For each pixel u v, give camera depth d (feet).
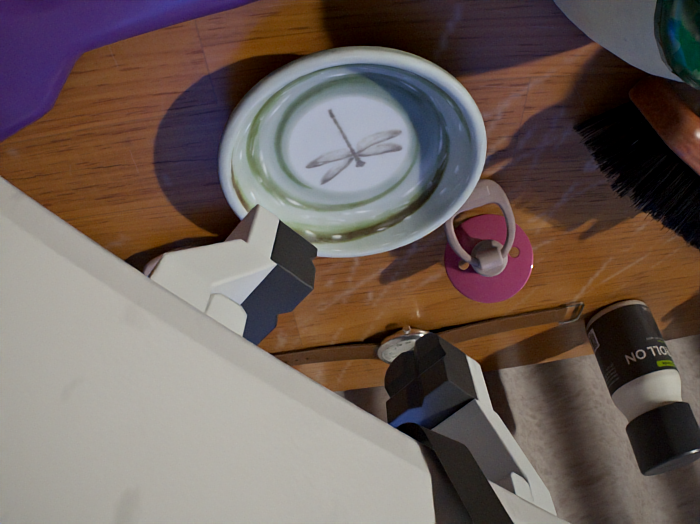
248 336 0.312
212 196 0.706
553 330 1.137
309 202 0.690
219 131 0.622
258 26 0.521
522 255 0.774
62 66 0.469
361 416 0.195
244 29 0.522
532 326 1.109
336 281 0.894
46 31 0.430
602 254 0.923
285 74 0.488
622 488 1.087
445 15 0.534
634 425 0.946
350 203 0.703
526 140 0.687
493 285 0.781
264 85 0.496
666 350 0.994
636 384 0.961
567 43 0.572
